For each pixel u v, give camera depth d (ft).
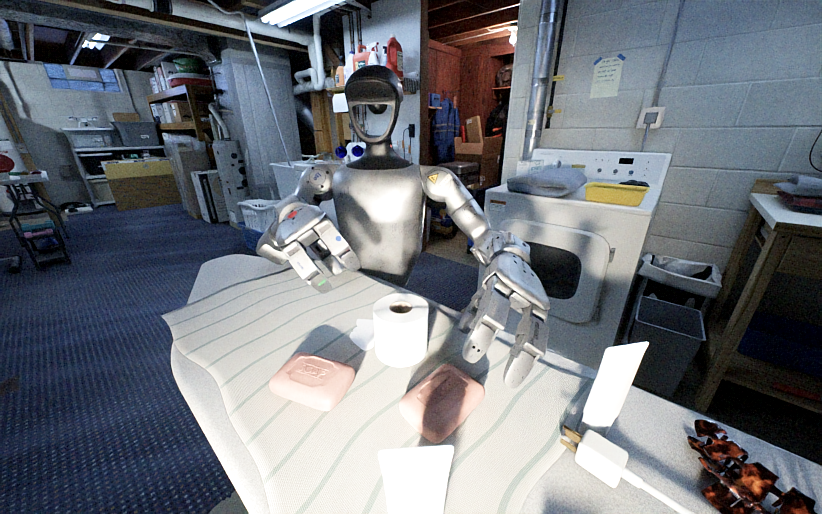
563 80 6.183
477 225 2.134
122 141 17.242
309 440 1.033
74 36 12.521
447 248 10.719
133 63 17.506
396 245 2.251
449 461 0.628
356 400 1.187
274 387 1.168
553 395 1.200
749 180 4.917
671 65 5.119
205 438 4.146
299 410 1.144
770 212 3.748
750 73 4.598
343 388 1.165
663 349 4.561
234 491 3.547
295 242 1.484
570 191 4.235
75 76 16.246
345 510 0.842
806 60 4.245
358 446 1.014
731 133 4.898
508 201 4.851
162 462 3.850
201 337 1.551
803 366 4.218
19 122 15.112
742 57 4.605
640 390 1.226
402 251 2.276
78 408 4.610
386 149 2.165
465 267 9.208
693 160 5.276
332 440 1.034
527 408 1.145
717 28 4.682
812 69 4.234
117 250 10.718
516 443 1.018
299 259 1.450
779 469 0.940
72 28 8.100
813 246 3.341
